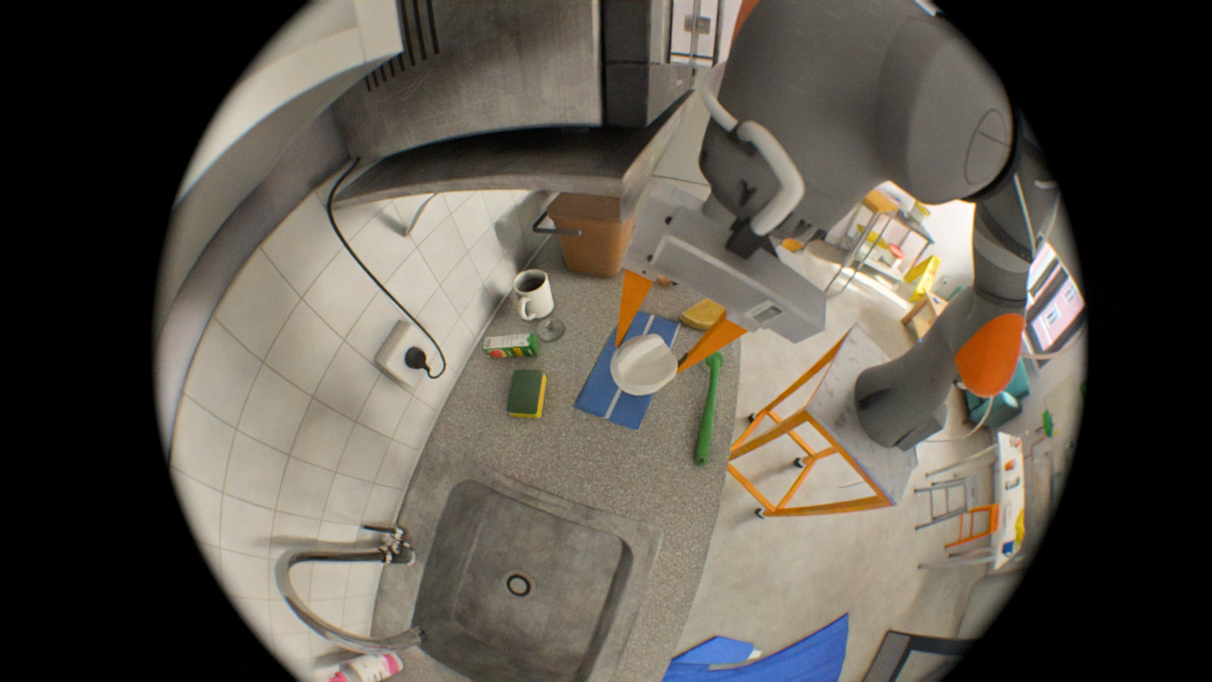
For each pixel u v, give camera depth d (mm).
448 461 479
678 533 421
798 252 2227
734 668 664
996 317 152
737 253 111
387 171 198
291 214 147
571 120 157
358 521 297
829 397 561
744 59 76
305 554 130
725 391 570
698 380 584
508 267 690
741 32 67
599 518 436
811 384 1545
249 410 122
